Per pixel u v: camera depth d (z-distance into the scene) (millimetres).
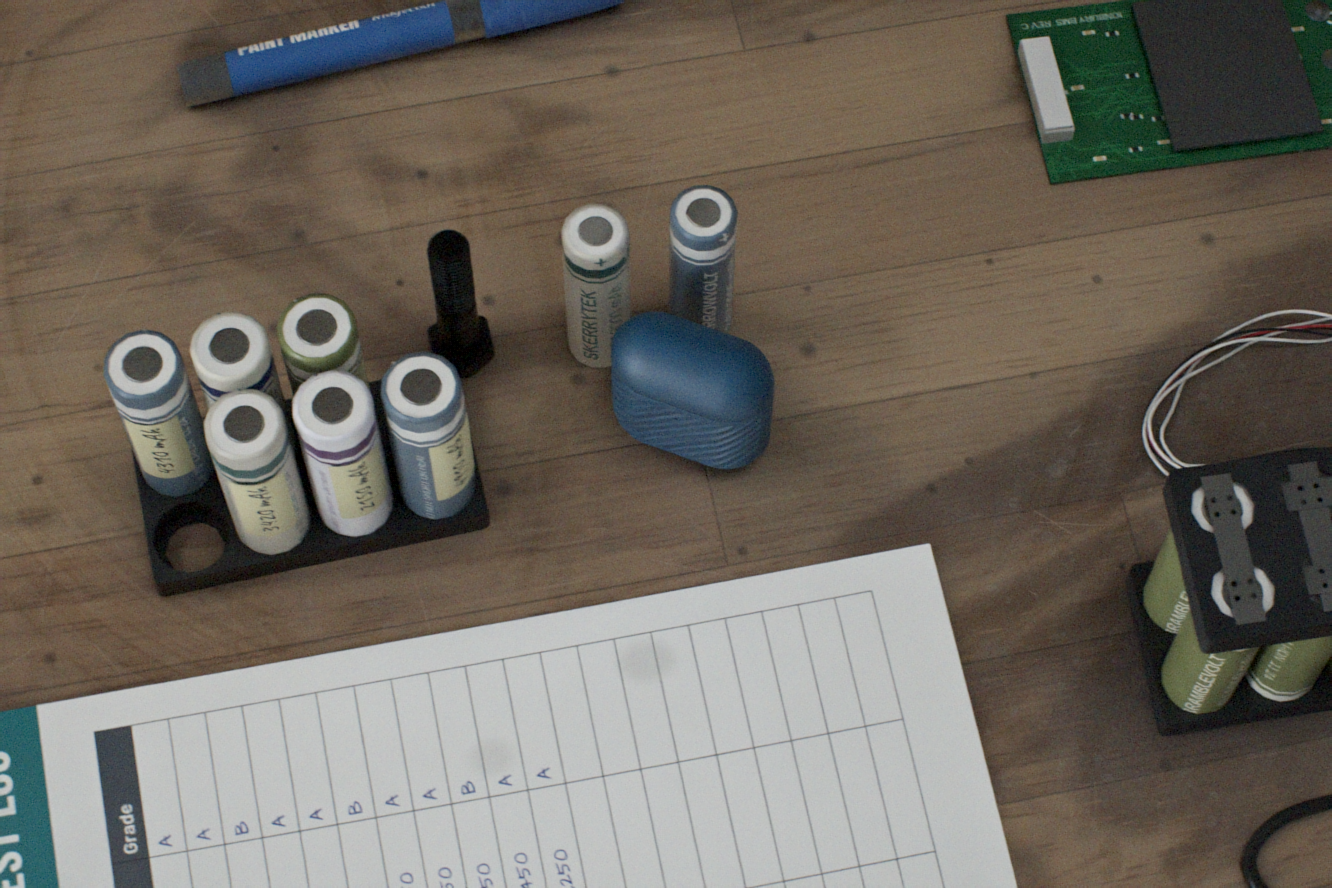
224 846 744
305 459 743
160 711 760
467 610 775
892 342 811
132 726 758
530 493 790
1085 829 748
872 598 776
